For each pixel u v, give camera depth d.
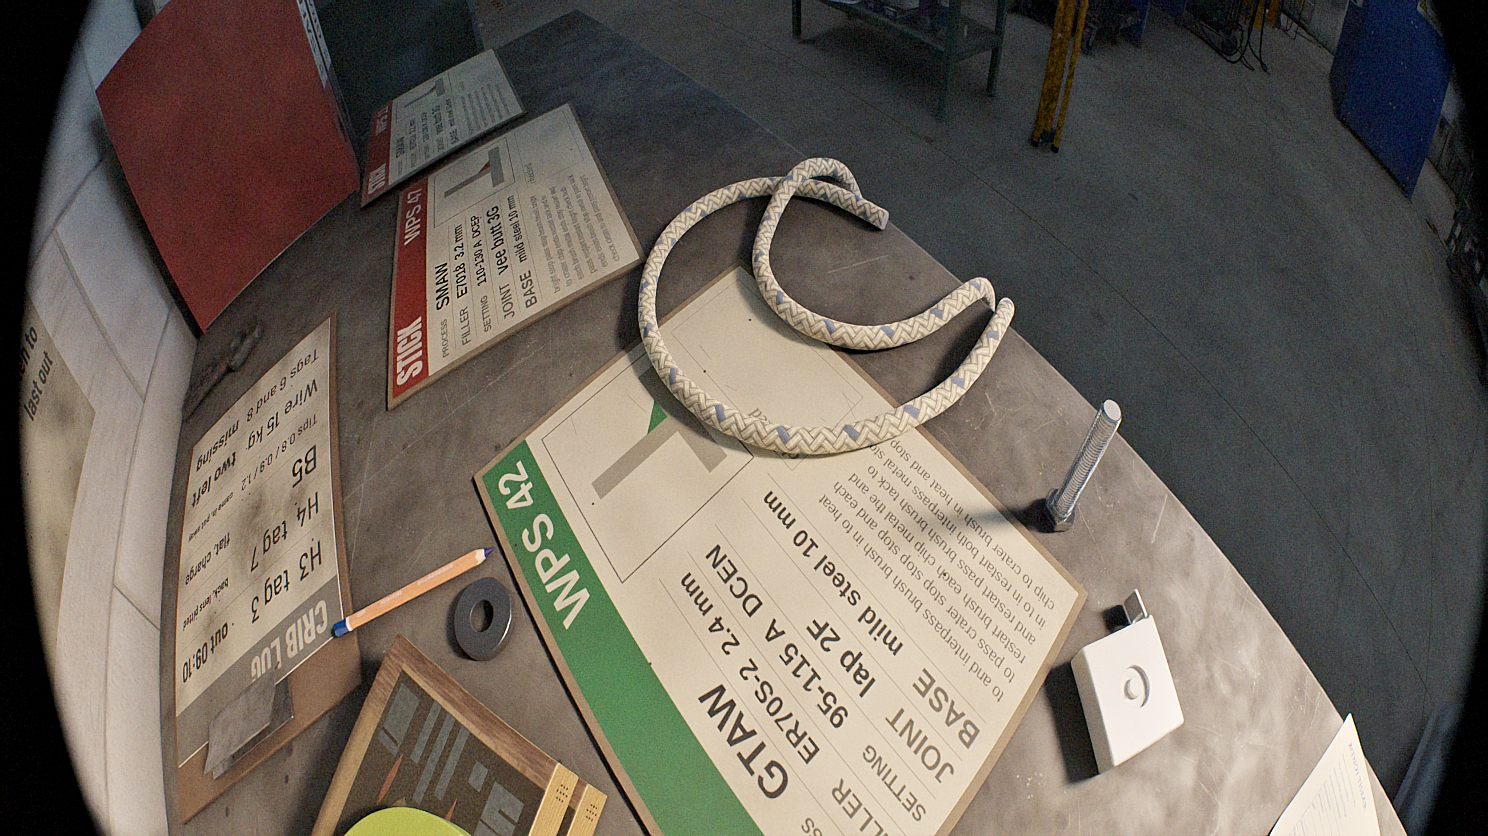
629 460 0.302
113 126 0.224
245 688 0.216
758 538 0.274
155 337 0.336
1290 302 1.450
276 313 0.421
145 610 0.226
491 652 0.241
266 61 0.366
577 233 0.419
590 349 0.353
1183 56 2.822
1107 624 0.235
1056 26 1.597
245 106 0.368
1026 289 1.485
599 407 0.323
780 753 0.218
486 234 0.432
